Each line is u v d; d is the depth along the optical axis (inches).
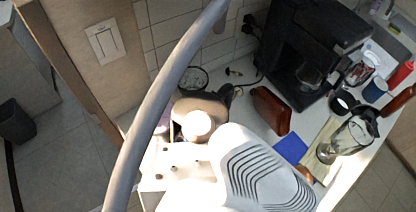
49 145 57.87
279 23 22.87
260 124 26.36
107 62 18.51
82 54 16.32
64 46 14.61
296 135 25.68
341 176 23.15
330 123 26.61
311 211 4.85
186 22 20.82
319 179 22.32
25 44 50.89
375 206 54.37
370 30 19.04
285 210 4.76
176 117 16.21
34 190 49.62
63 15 12.77
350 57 19.54
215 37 25.43
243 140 4.06
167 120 22.71
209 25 2.33
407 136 56.14
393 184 58.38
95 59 17.62
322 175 22.63
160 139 24.34
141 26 17.89
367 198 55.85
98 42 16.33
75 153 57.64
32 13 10.71
